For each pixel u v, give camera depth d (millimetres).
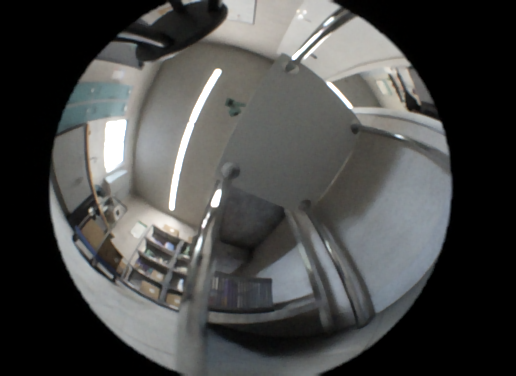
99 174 1019
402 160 184
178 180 2672
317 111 415
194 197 2922
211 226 209
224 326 634
